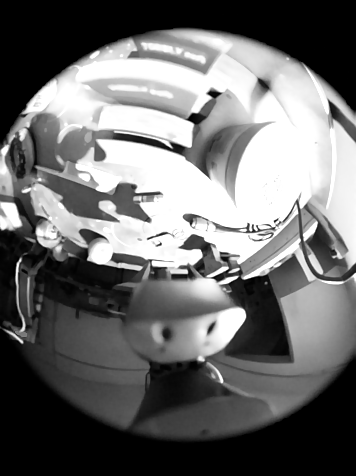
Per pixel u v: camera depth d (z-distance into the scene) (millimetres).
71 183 85
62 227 137
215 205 191
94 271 1385
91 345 483
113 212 160
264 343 1029
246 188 72
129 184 130
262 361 332
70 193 96
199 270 411
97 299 1105
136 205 162
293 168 51
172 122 50
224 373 547
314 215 280
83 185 100
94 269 1408
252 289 2877
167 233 226
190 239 264
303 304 353
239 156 53
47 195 65
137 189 140
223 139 70
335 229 124
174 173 91
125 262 313
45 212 81
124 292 87
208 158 107
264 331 1574
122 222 184
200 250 315
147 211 177
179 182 146
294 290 486
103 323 890
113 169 103
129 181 126
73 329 465
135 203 146
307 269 291
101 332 758
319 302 224
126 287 89
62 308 547
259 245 380
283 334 882
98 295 1147
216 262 244
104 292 969
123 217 174
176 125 53
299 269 502
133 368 531
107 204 144
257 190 74
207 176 143
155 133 56
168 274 319
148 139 79
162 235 226
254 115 56
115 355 584
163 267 324
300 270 490
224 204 191
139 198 142
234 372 460
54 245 123
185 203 179
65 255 168
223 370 601
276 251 370
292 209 218
